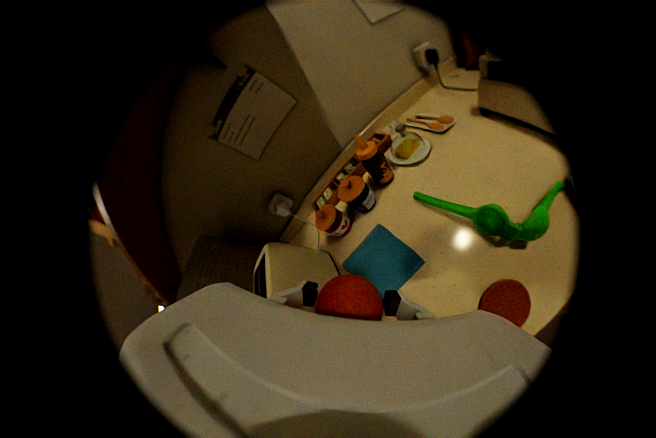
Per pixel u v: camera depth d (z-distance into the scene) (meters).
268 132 0.223
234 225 0.383
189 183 0.194
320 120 0.251
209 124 0.129
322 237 0.397
